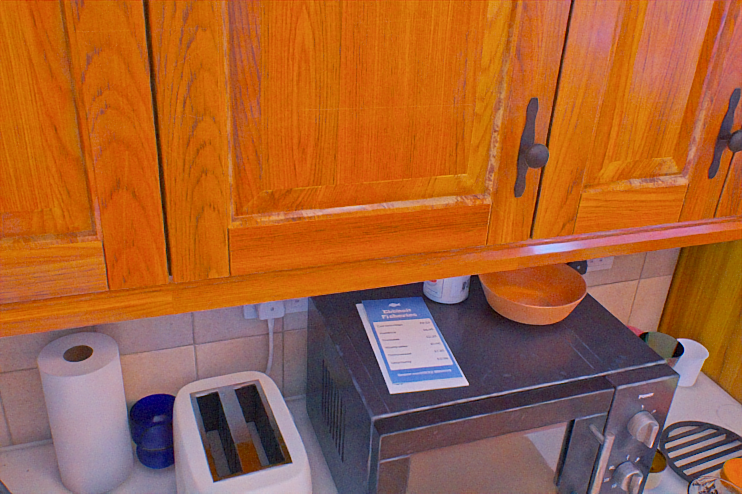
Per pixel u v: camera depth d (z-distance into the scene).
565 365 1.005
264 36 0.681
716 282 1.400
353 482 1.005
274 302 1.166
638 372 1.002
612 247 0.987
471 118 0.799
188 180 0.720
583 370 0.996
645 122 0.884
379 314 1.090
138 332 1.148
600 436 0.965
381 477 0.894
